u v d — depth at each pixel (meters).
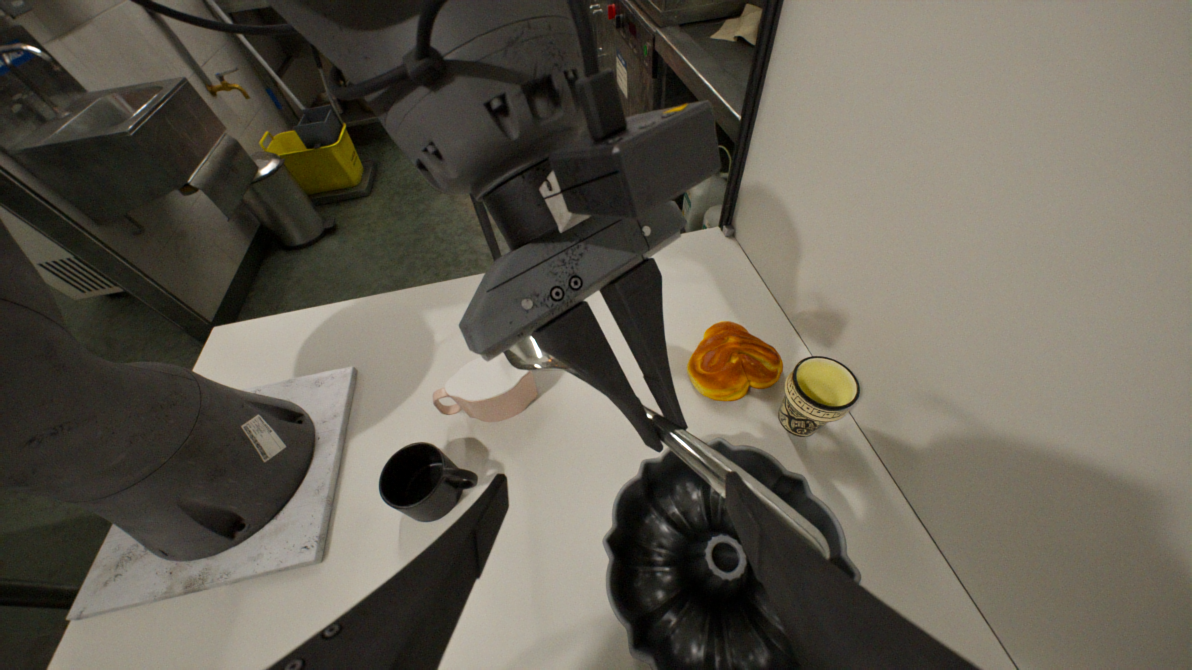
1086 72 0.284
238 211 2.051
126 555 0.557
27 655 0.960
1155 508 0.296
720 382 0.618
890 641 0.088
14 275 0.358
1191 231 0.253
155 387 0.448
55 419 0.360
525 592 0.508
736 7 1.372
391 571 0.534
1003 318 0.372
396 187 2.488
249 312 1.921
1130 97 0.266
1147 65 0.256
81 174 1.270
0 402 0.326
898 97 0.429
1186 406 0.270
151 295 1.588
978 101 0.355
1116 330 0.297
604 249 0.217
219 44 2.166
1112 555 0.328
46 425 0.356
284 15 0.166
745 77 1.101
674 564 0.501
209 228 1.853
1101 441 0.320
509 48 0.154
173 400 0.465
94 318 1.980
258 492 0.552
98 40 1.530
